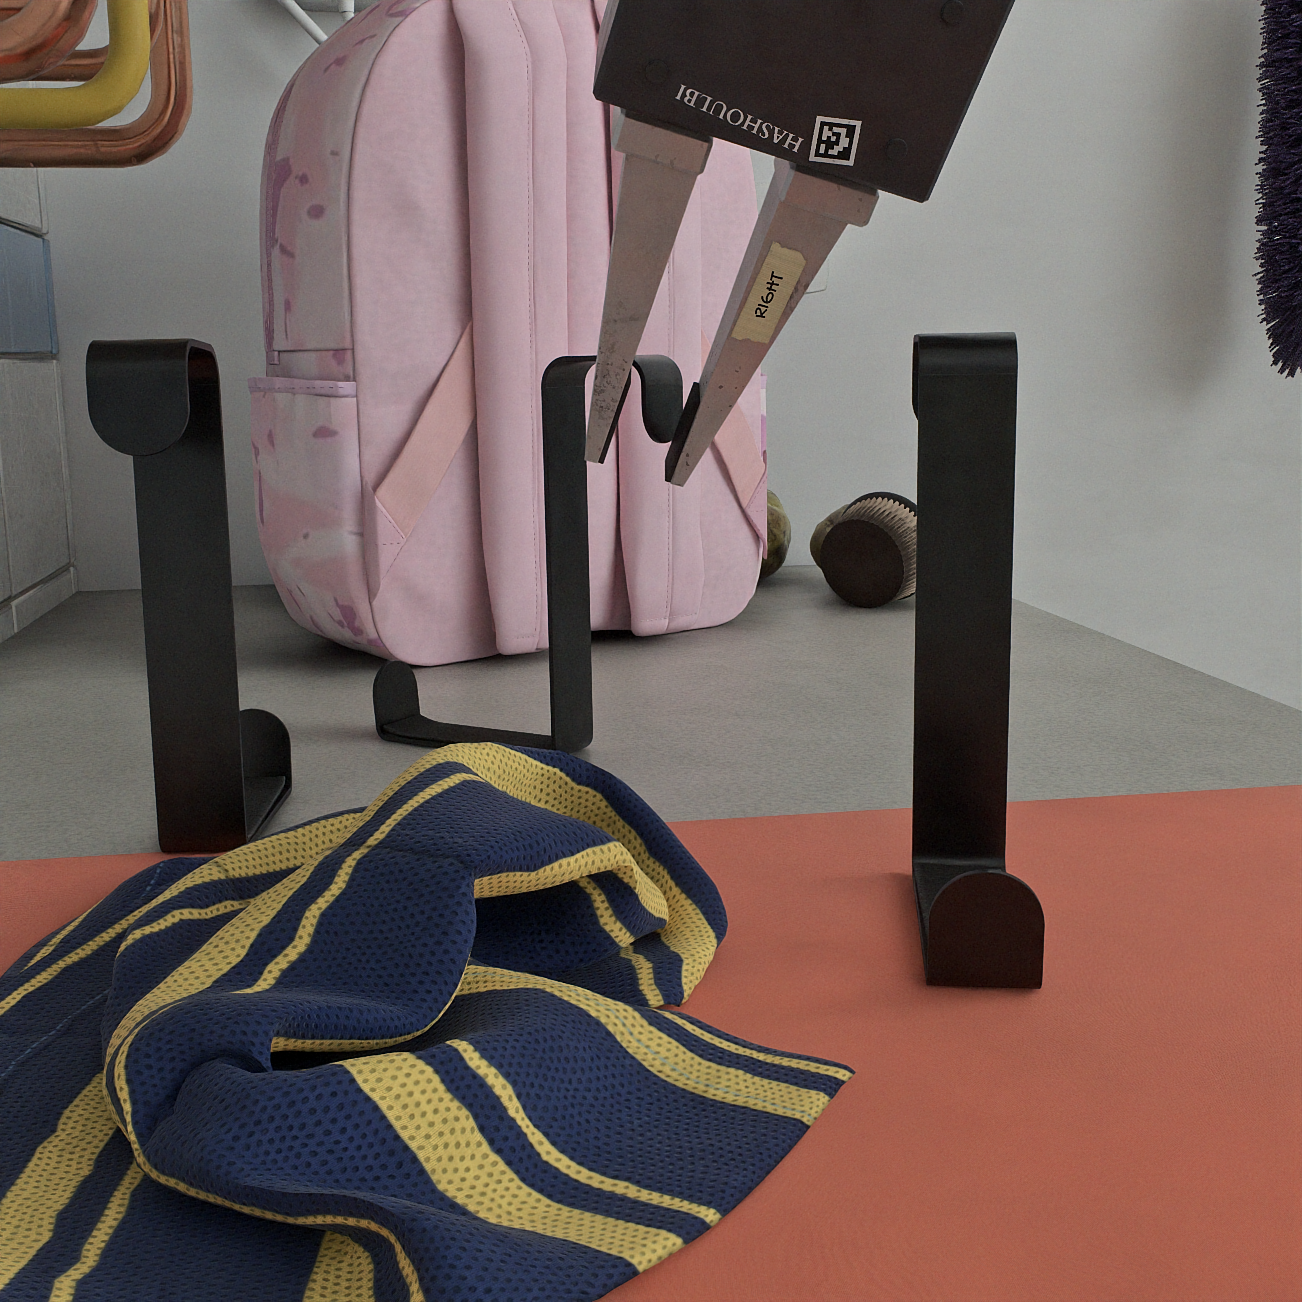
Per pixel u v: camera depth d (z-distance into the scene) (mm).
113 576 1046
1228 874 426
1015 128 1080
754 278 483
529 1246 237
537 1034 288
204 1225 256
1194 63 1090
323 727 634
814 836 467
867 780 541
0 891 430
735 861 445
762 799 520
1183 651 1168
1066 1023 333
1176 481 1143
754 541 858
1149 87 1089
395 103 700
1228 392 1137
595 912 344
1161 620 1161
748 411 840
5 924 404
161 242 1013
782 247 476
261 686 717
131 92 714
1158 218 1106
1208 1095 300
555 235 734
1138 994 348
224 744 452
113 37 707
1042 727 613
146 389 399
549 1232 250
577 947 344
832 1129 289
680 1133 284
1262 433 1146
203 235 1016
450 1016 308
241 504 1049
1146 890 415
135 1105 265
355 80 699
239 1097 255
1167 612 1160
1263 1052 318
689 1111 292
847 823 479
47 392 977
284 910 314
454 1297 222
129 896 398
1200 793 505
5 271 888
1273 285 1055
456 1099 267
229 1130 251
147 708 675
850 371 1094
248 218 1018
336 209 702
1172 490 1144
